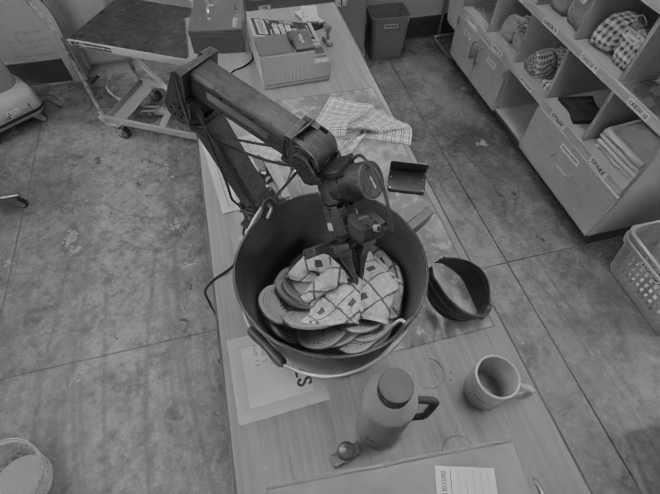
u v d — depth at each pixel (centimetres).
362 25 261.5
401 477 51.9
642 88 170.2
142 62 206.2
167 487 149.6
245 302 69.3
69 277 197.8
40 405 164.6
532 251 212.3
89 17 270.7
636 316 192.6
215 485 150.3
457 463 52.9
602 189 190.2
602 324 189.9
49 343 179.1
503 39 249.1
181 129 259.7
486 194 234.1
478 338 86.7
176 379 171.6
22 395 166.6
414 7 306.9
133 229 214.8
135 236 212.3
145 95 261.0
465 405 79.0
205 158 115.3
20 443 147.2
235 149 76.0
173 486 149.8
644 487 152.9
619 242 216.8
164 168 240.1
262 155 115.5
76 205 223.0
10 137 252.1
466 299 91.7
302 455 73.5
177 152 247.9
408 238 75.2
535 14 209.7
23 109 244.6
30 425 160.3
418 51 316.2
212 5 147.2
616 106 184.1
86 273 199.3
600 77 179.9
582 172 199.7
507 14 246.3
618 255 198.1
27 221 216.2
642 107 163.9
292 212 79.9
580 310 193.8
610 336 186.6
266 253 80.4
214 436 159.5
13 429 159.4
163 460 154.5
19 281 196.0
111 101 273.9
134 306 189.9
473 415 78.0
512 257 210.0
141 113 260.2
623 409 168.6
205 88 65.0
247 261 74.5
